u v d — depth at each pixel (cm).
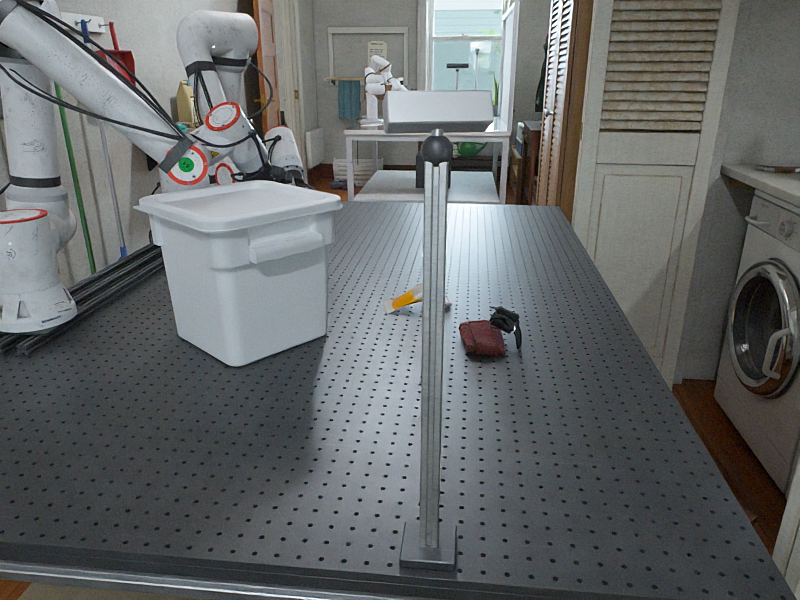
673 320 238.9
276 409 96.6
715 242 241.4
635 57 209.5
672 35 205.8
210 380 105.5
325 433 90.3
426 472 63.8
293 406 97.5
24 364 111.2
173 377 106.5
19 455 85.2
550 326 127.5
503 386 103.6
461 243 187.2
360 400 99.2
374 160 635.2
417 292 134.9
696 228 225.5
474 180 584.8
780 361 185.0
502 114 584.5
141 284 152.0
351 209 231.7
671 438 89.1
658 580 64.5
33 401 98.9
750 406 212.9
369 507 75.1
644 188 223.5
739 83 220.6
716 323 252.9
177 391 101.9
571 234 197.3
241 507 75.1
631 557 67.5
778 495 191.5
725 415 235.4
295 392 101.7
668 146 217.2
